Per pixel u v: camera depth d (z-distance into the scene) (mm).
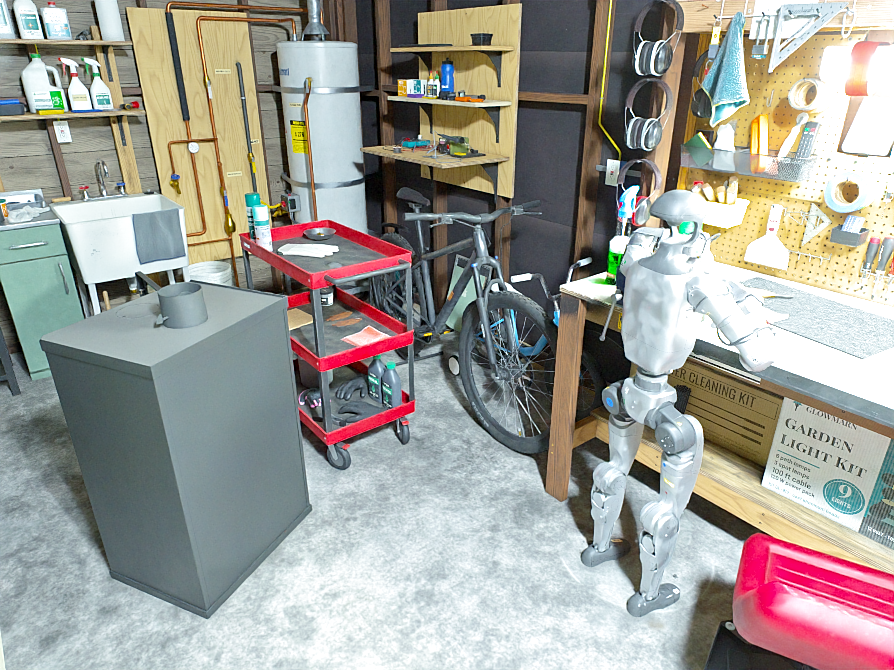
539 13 3031
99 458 1835
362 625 1914
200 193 4008
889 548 1816
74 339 1732
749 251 2209
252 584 2063
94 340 1726
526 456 2736
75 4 3403
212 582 1933
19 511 2395
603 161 2955
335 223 2937
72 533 2284
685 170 2409
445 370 3497
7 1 3223
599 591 2039
